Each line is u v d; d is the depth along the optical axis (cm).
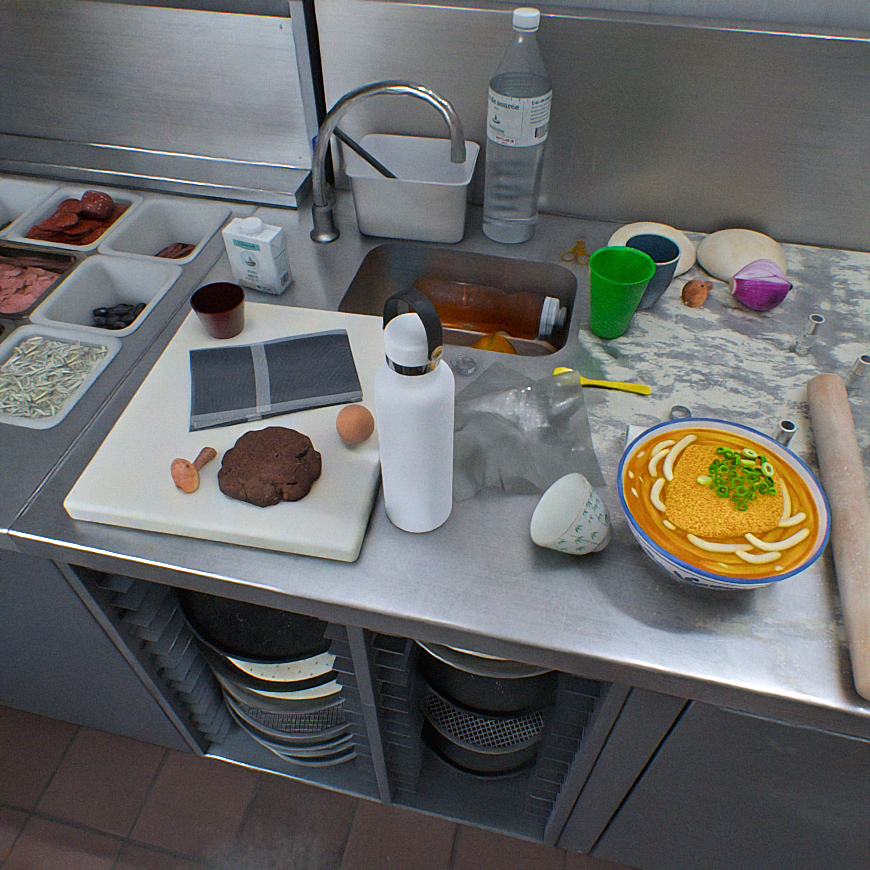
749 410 88.1
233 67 112.8
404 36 103.9
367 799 129.0
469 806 126.6
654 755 86.0
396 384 61.7
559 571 72.6
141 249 120.3
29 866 133.5
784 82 97.0
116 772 144.7
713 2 96.1
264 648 98.7
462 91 107.8
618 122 105.8
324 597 70.6
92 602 90.5
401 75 108.1
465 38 102.2
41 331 98.1
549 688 99.6
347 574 72.3
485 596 70.7
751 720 72.9
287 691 102.9
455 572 72.5
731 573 63.3
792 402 88.9
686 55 97.4
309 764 129.6
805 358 94.6
